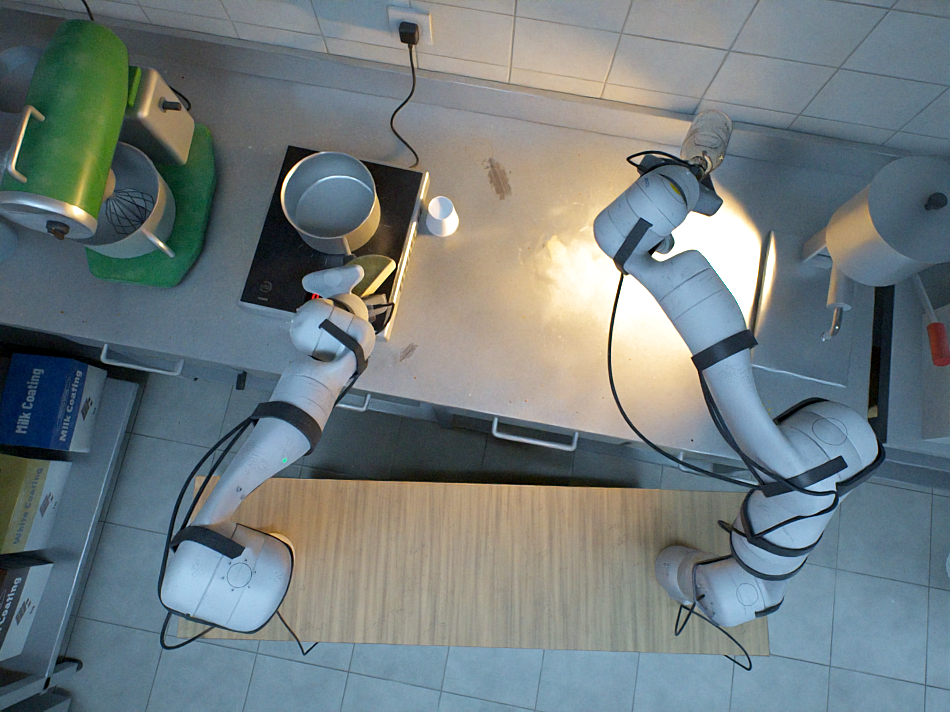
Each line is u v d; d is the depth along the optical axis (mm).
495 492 1325
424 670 2093
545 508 1318
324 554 1300
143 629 2119
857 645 2108
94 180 1115
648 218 711
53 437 1861
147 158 1273
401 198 1397
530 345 1397
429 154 1492
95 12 1454
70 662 2055
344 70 1451
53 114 1076
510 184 1477
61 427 1893
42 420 1864
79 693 2079
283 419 718
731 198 1469
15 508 1815
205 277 1430
